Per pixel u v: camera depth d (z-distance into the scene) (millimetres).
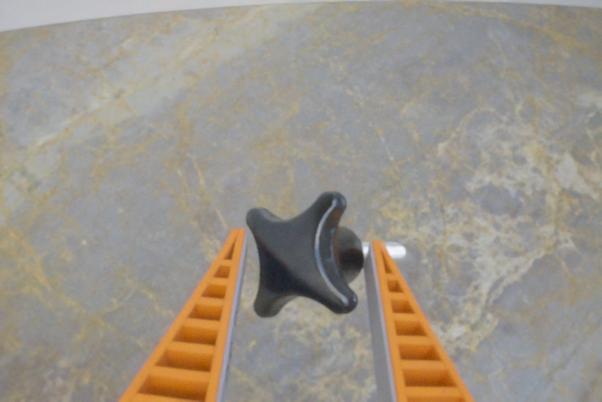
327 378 364
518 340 387
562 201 476
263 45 584
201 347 118
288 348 376
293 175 474
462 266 427
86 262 406
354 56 583
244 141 495
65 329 370
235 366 365
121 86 531
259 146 493
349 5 645
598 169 506
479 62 596
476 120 535
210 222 438
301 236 147
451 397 111
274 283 151
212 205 449
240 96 532
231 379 359
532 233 451
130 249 417
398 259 205
